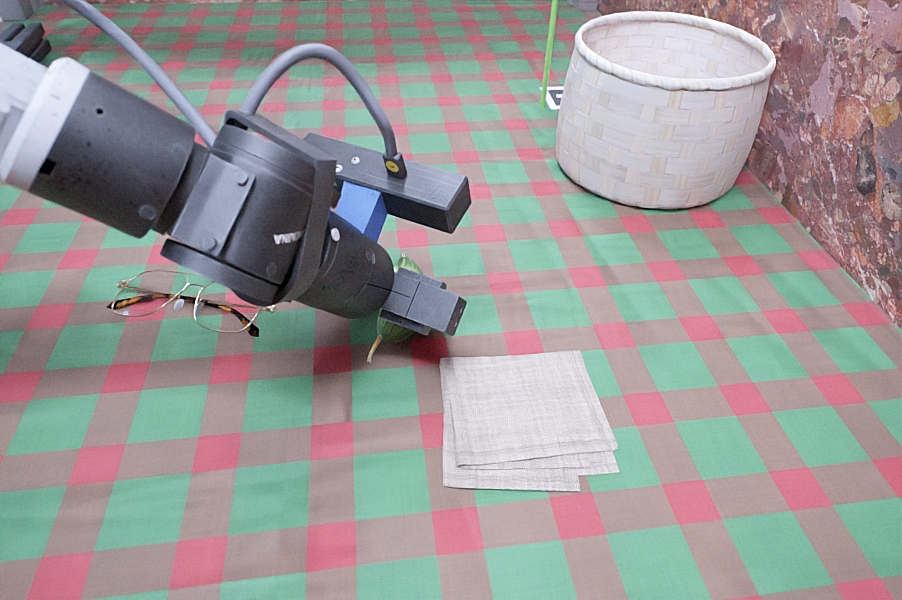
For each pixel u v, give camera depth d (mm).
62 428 437
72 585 357
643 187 639
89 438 431
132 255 582
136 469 414
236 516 391
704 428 452
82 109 248
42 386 464
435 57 964
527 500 405
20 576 360
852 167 575
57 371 475
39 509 391
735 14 735
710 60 721
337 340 507
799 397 476
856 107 565
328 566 369
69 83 247
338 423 446
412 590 360
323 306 383
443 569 370
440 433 442
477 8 1145
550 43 783
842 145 585
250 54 953
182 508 394
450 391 457
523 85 894
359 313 416
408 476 416
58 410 448
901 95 517
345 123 792
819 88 609
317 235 324
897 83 520
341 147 422
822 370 497
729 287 571
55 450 423
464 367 481
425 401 463
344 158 416
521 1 1183
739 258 604
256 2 1137
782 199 676
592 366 494
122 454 422
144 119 265
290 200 298
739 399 473
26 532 380
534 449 429
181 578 362
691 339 519
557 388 470
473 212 650
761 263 599
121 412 448
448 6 1149
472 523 392
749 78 578
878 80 539
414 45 999
